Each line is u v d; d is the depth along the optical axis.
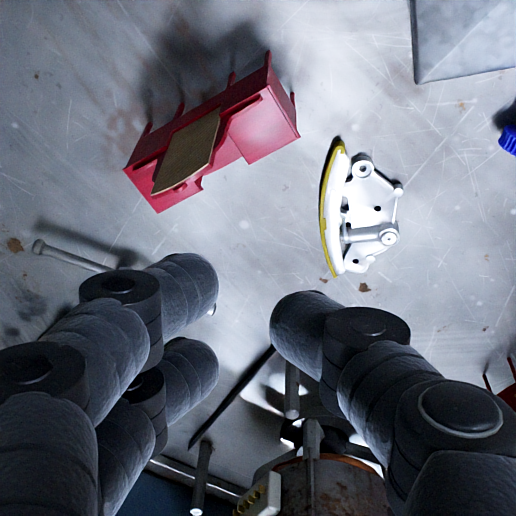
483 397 0.138
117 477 0.151
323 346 0.177
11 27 0.398
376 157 0.438
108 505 0.148
